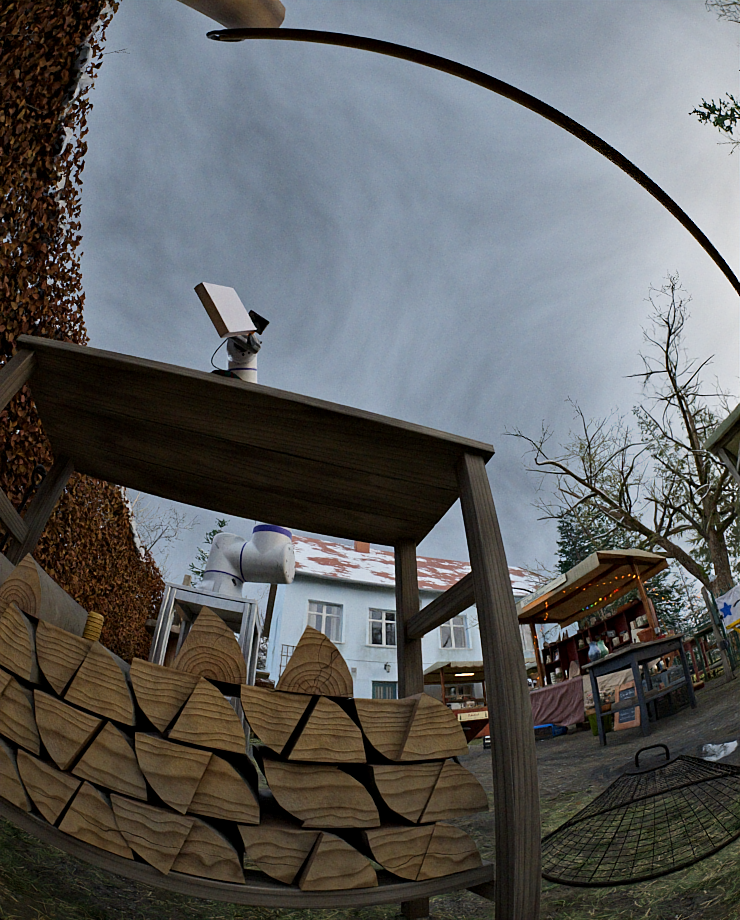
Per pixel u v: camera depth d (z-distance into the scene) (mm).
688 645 3964
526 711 333
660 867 161
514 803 246
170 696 266
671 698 2045
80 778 158
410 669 612
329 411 553
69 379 477
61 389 490
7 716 148
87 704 213
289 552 1291
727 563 5123
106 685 238
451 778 284
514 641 397
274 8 142
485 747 3933
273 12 148
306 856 190
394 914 248
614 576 4562
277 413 554
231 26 146
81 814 122
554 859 376
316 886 158
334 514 754
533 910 128
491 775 1770
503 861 200
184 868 133
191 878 126
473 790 275
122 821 142
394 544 841
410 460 634
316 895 152
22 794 94
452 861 205
